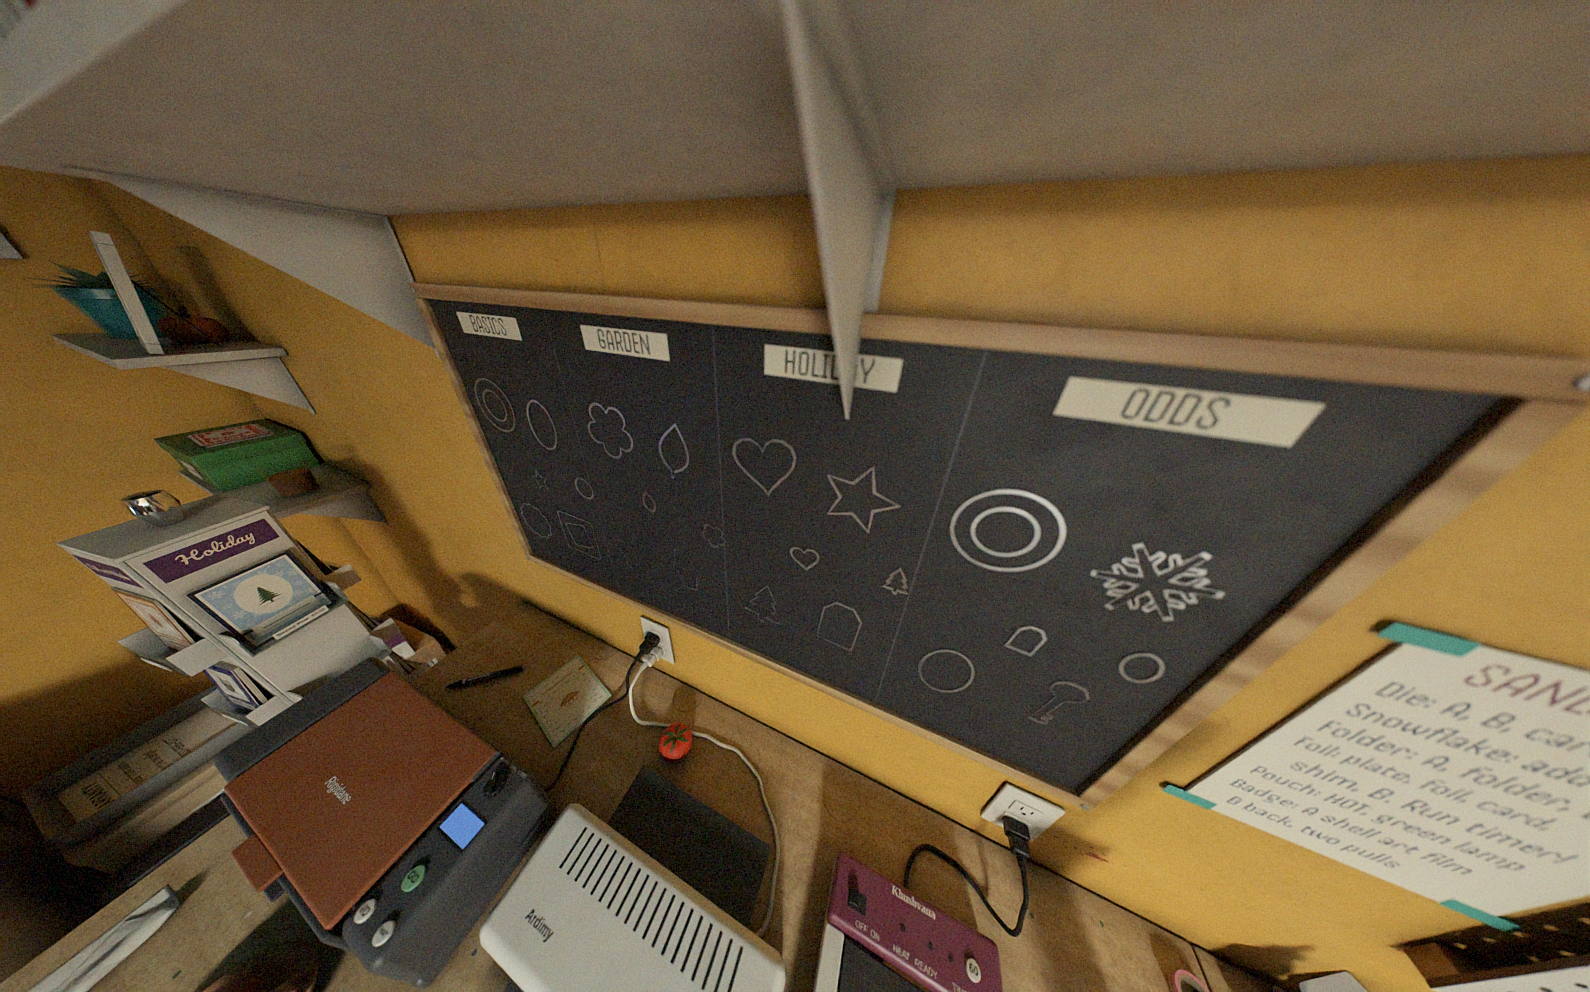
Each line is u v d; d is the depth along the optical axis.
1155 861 0.416
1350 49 0.096
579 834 0.454
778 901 0.465
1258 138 0.145
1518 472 0.188
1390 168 0.164
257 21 0.107
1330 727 0.274
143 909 0.435
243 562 0.601
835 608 0.430
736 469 0.395
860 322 0.266
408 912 0.365
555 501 0.587
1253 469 0.222
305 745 0.487
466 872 0.404
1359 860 0.312
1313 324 0.193
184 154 0.242
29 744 0.877
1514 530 0.197
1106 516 0.267
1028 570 0.310
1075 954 0.438
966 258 0.240
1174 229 0.198
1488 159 0.154
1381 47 0.095
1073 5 0.086
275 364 0.822
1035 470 0.272
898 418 0.297
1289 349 0.189
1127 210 0.202
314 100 0.155
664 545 0.517
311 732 0.501
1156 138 0.150
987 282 0.242
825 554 0.398
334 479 0.966
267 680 0.648
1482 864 0.274
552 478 0.559
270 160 0.245
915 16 0.092
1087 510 0.270
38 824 0.779
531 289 0.413
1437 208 0.164
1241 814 0.339
